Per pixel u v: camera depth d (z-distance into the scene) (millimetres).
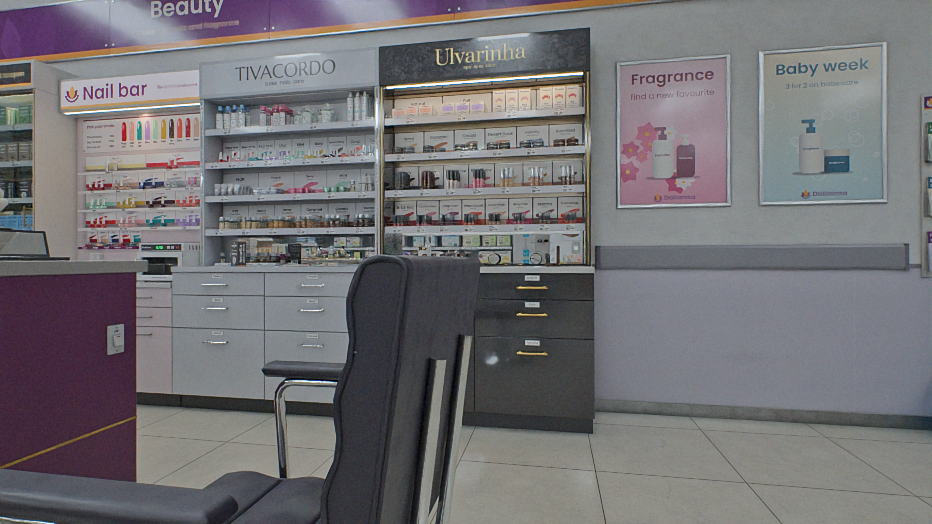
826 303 2567
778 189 2608
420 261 477
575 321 2384
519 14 2860
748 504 1730
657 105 2727
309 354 2657
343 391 460
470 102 2746
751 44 2640
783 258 2590
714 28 2676
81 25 3462
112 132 3388
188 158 3270
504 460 2114
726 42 2664
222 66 3010
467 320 798
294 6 3143
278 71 2937
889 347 2511
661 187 2722
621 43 2771
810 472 1988
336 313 2627
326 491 461
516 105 2696
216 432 2465
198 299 2791
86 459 1102
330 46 3115
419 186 2955
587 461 2101
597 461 2101
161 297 2838
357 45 3080
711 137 2673
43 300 1010
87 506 425
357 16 3059
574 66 2600
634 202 2750
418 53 2768
